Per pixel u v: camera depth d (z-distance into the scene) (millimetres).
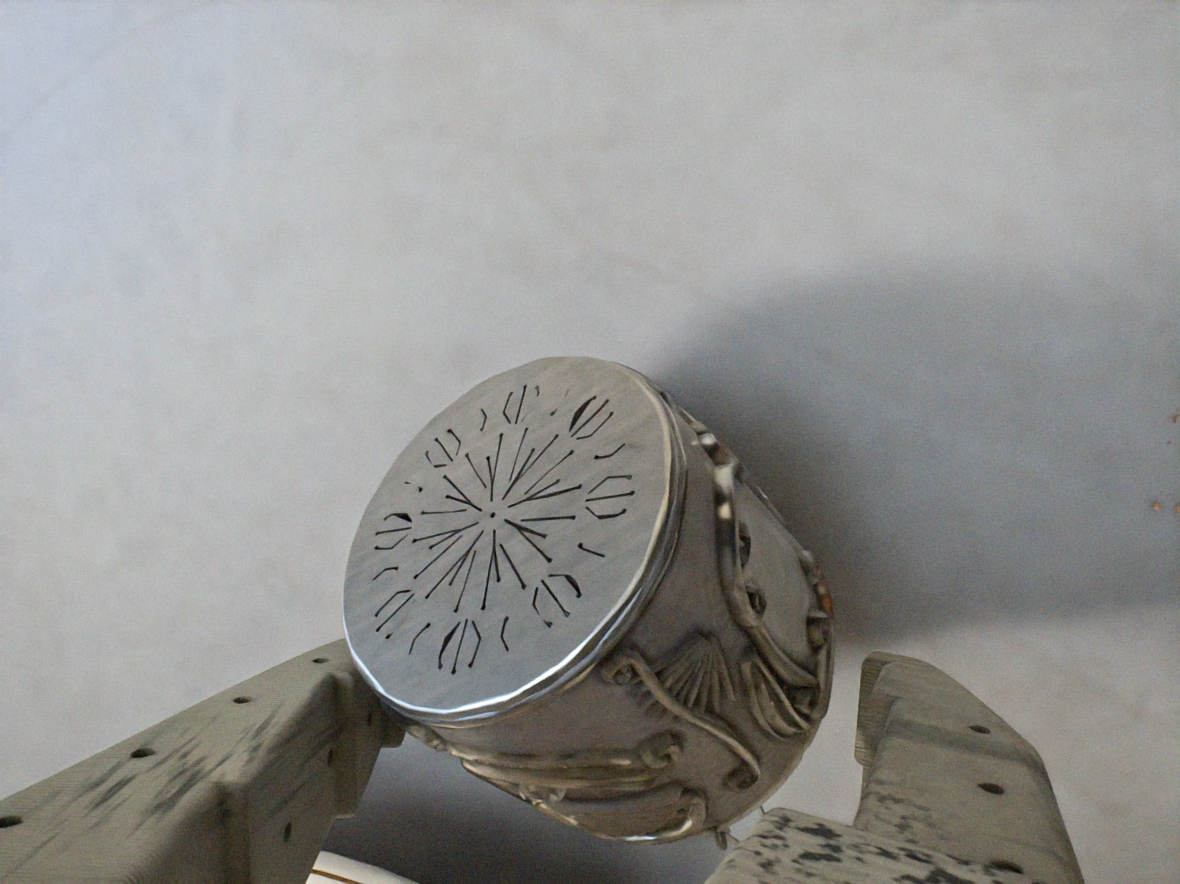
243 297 112
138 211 112
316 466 115
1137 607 108
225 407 115
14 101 111
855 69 102
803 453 109
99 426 116
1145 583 107
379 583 78
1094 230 102
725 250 106
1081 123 101
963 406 106
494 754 70
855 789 114
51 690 122
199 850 58
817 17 102
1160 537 106
